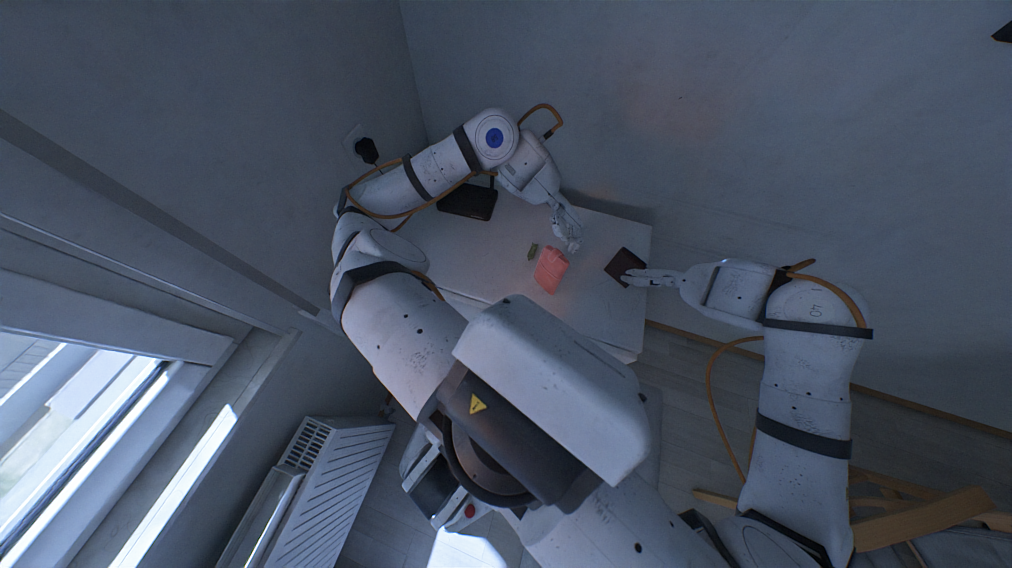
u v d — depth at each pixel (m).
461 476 0.203
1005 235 0.690
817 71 0.560
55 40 0.277
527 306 0.201
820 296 0.325
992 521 0.848
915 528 0.816
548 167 0.481
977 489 0.894
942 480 1.348
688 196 0.889
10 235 0.329
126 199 0.334
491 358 0.165
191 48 0.370
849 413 0.323
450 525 0.962
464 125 0.435
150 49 0.337
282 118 0.512
